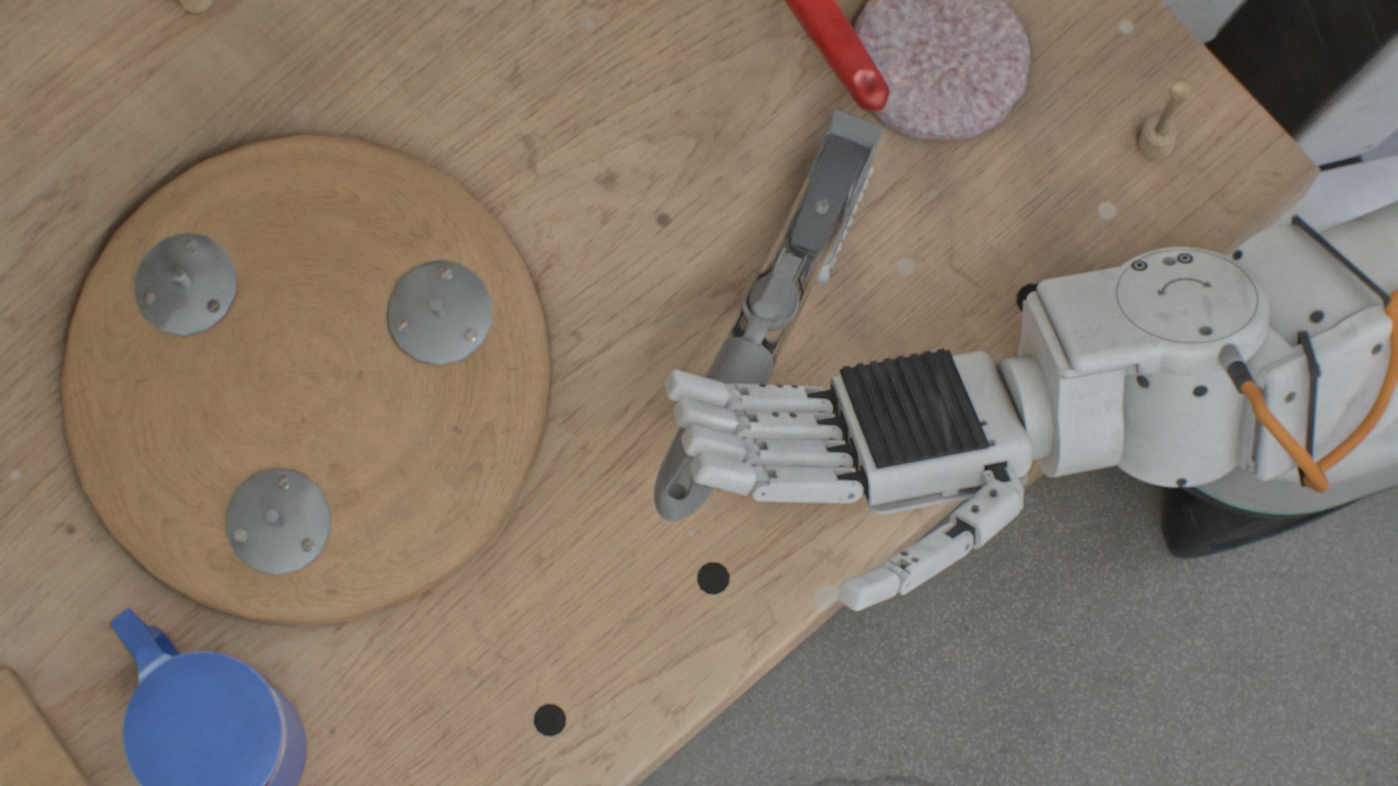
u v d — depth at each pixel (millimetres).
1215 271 1434
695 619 1612
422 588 1594
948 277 1649
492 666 1609
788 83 1673
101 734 1605
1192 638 2487
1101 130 1665
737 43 1679
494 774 1597
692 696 1604
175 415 1610
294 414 1609
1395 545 2499
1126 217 1654
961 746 2472
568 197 1662
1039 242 1652
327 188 1634
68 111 1678
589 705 1604
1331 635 2485
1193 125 1664
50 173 1671
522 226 1659
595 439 1634
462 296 1617
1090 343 1398
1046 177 1659
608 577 1618
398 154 1640
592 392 1639
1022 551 2505
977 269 1649
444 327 1614
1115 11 1679
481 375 1611
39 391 1645
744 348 1509
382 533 1595
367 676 1609
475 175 1666
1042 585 2498
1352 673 2478
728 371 1497
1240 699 2475
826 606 1613
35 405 1643
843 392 1442
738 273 1651
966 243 1652
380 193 1633
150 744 1501
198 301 1620
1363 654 2481
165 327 1617
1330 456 1448
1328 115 1902
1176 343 1396
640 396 1638
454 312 1616
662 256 1654
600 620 1613
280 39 1684
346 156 1638
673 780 2470
